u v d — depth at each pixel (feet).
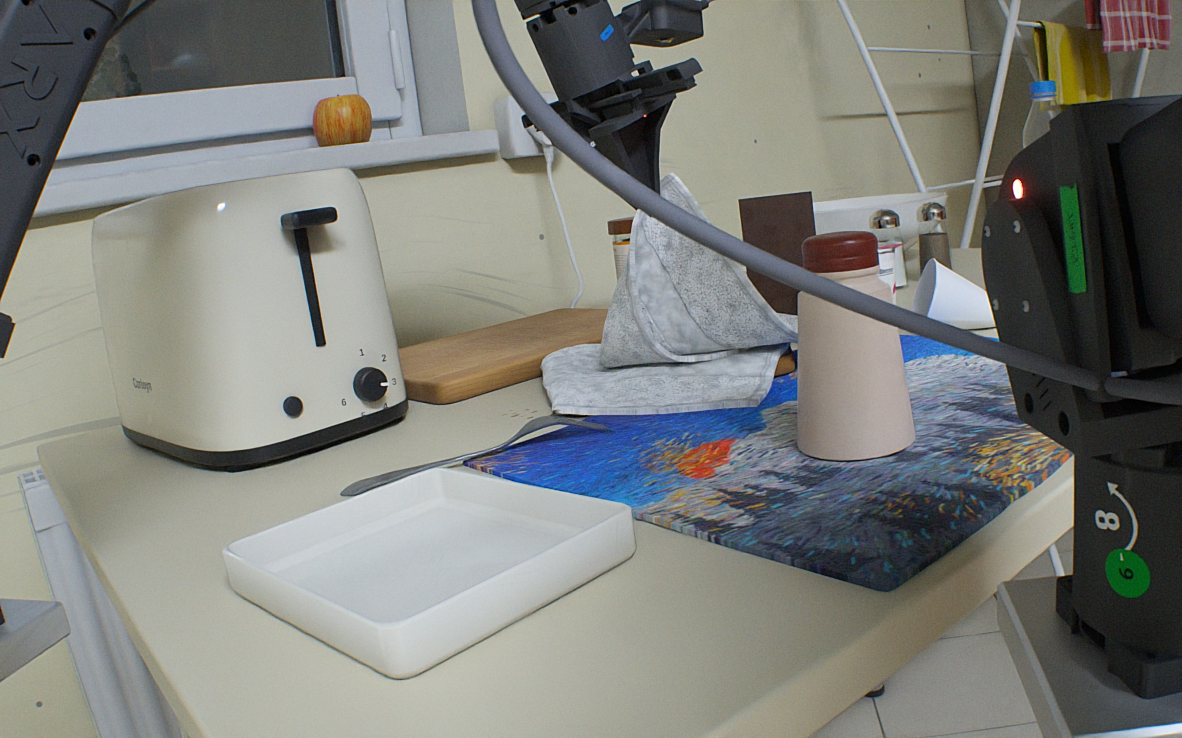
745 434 1.683
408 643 0.970
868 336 1.442
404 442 2.021
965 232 4.432
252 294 1.886
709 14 4.709
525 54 4.017
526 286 4.100
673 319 2.114
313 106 3.761
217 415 1.895
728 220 4.874
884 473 1.387
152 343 2.006
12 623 1.086
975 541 1.129
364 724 0.895
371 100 3.927
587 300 4.318
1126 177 0.613
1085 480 0.717
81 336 2.939
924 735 4.409
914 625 1.016
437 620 0.998
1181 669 0.651
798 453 1.549
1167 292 0.580
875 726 4.566
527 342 2.773
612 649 1.000
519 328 3.078
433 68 3.998
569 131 0.509
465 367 2.499
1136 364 0.611
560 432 1.899
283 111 3.680
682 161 4.644
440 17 3.867
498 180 3.974
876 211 3.195
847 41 5.454
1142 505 0.657
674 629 1.027
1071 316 0.666
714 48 4.744
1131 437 0.643
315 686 0.983
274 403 1.923
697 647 0.979
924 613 1.028
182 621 1.187
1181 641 0.651
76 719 2.950
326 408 2.012
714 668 0.930
